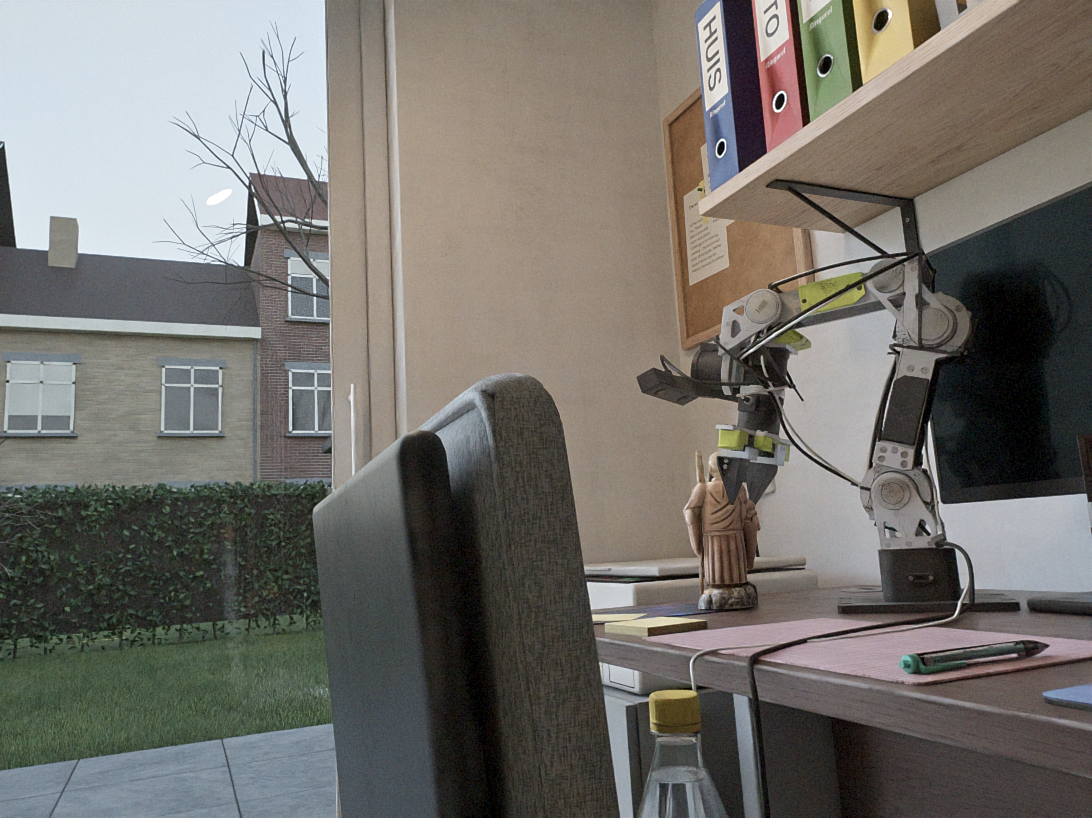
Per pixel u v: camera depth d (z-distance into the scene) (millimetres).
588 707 263
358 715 448
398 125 1740
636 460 1830
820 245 1505
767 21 1192
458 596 271
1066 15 859
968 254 1015
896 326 979
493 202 1799
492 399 283
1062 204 904
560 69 1929
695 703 510
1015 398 955
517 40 1895
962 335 941
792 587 1383
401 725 312
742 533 1070
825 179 1220
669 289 1945
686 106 1874
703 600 1042
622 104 1983
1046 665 538
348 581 440
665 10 2005
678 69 1948
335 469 1659
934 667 523
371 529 344
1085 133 1070
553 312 1811
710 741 1251
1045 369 921
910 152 1149
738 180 1239
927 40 963
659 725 508
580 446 1781
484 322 1742
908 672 526
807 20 1112
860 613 921
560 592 266
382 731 363
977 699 451
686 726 504
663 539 1823
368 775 426
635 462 1828
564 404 1783
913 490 939
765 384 1048
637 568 1362
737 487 1049
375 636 359
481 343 1731
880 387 1371
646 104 2011
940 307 946
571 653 264
